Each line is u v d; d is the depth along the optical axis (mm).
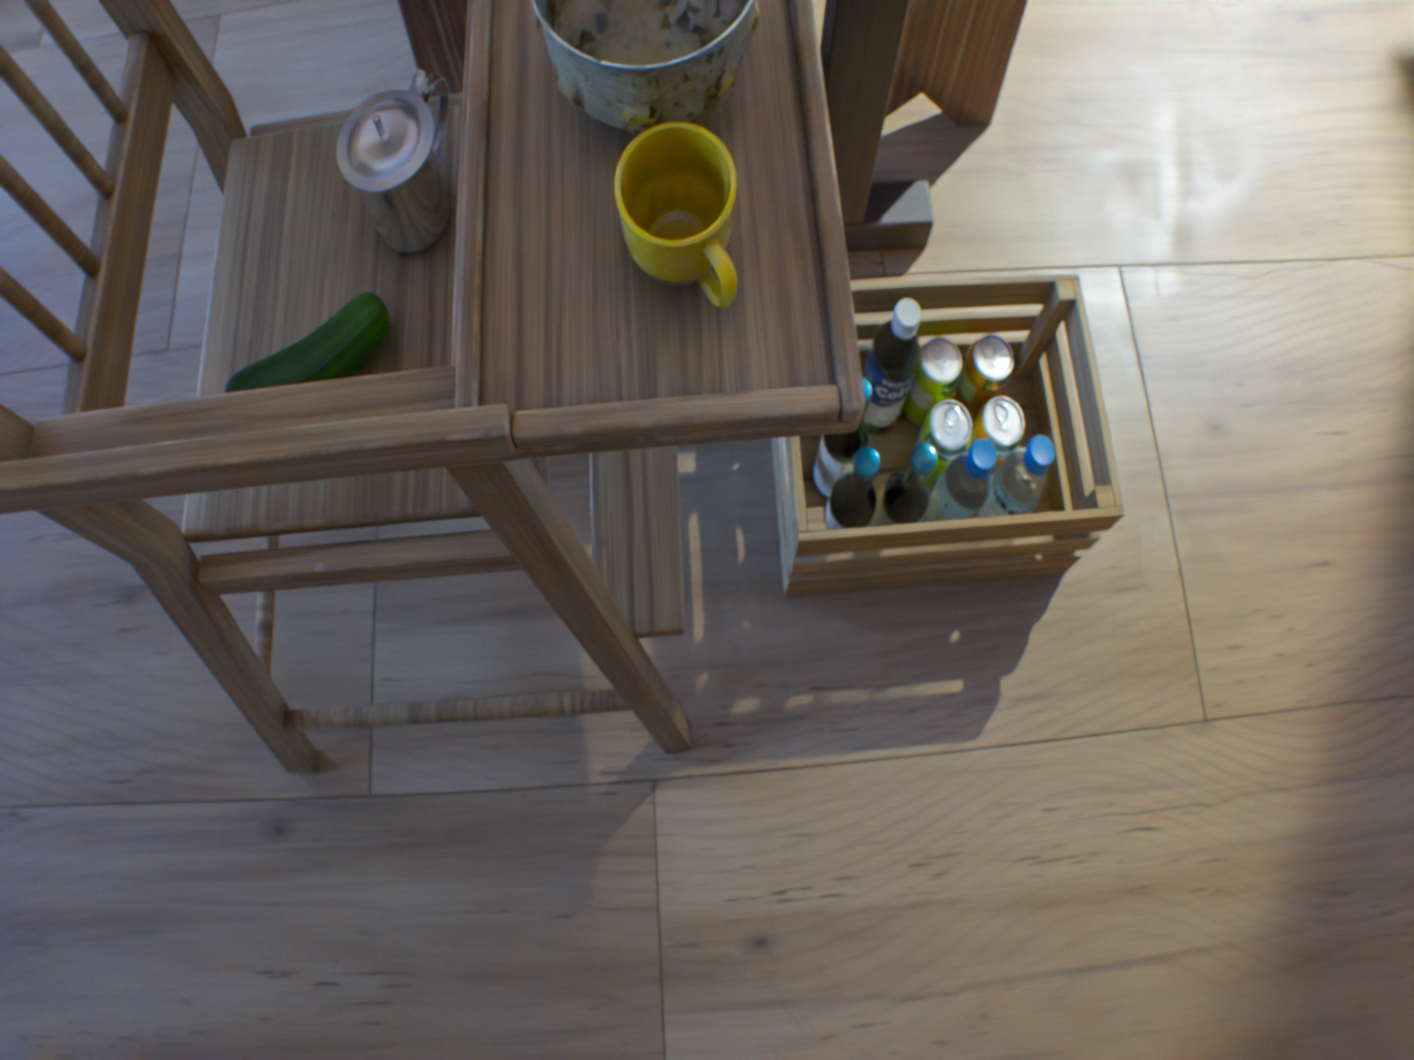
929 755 1172
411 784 1186
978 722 1180
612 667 890
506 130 553
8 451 510
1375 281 1331
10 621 1265
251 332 747
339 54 1513
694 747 1186
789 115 549
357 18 1533
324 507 702
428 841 1166
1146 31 1470
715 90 496
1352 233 1355
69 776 1201
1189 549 1229
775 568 1244
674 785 1175
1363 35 1459
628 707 1027
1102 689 1183
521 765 1188
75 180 1473
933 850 1140
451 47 1256
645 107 490
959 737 1176
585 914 1137
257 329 747
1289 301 1326
